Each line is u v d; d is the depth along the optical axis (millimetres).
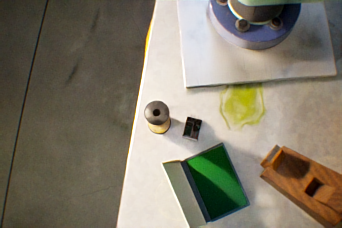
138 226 964
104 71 1965
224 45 1013
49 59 1982
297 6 977
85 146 1911
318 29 1014
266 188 970
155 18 1043
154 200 973
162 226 963
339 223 951
